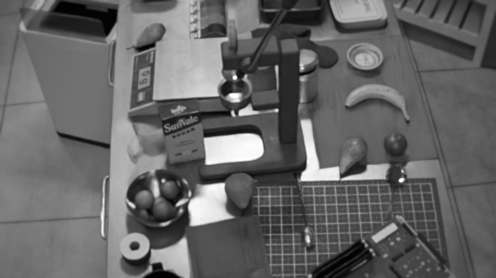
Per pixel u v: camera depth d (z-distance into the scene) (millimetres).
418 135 1783
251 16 2057
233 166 1718
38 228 2674
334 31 2012
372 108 1839
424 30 3252
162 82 1822
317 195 1685
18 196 2764
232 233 1624
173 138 1672
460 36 3049
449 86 3043
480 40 2998
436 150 1754
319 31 2013
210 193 1701
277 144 1753
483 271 2508
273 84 1851
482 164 2793
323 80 1901
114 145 1793
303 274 1563
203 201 1688
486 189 2721
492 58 3140
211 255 1591
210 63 1856
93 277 2546
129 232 1642
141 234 1600
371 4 2031
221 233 1624
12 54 3242
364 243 1540
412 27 3265
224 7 2011
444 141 2867
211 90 1800
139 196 1643
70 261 2587
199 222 1654
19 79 3143
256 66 1492
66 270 2564
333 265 1516
